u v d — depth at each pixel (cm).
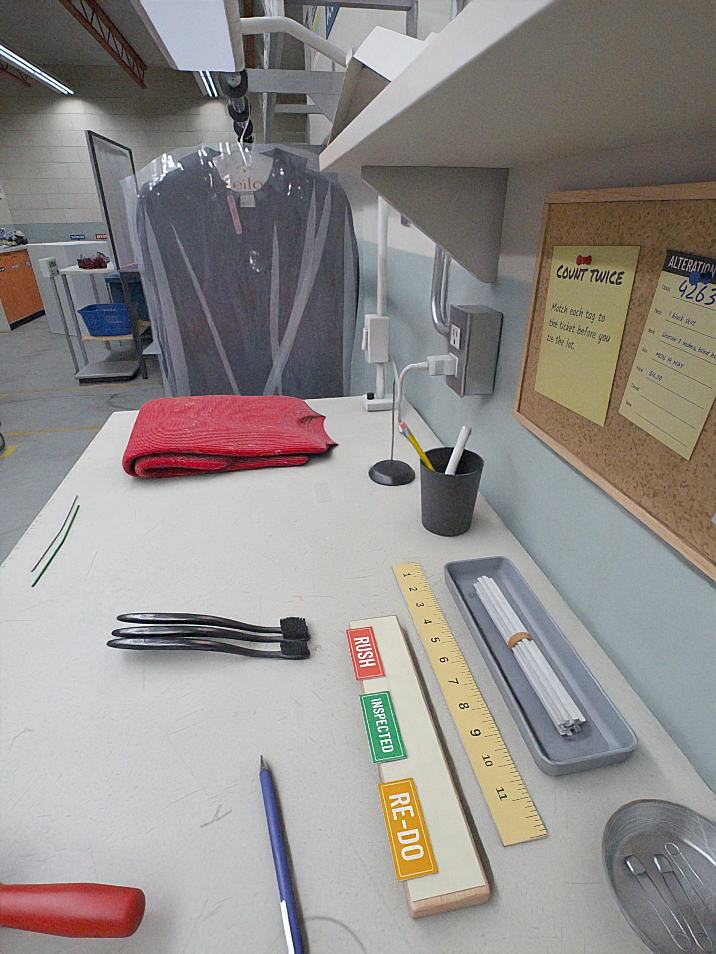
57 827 33.5
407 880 29.4
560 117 28.1
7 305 618.2
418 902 28.5
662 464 38.2
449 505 61.1
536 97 23.3
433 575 57.2
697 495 35.2
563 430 51.4
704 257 32.6
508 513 68.3
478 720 40.4
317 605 52.9
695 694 38.1
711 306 32.4
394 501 71.9
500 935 28.3
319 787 36.0
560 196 47.5
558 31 14.8
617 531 45.8
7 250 624.4
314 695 43.0
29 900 26.8
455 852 30.8
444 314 86.2
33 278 694.0
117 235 402.6
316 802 35.1
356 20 132.1
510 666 45.3
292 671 45.3
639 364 39.5
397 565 58.4
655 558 41.2
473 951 27.7
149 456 76.0
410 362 110.5
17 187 728.0
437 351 91.7
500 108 25.8
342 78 89.7
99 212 762.1
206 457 78.3
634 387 40.3
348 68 44.9
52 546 62.4
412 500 72.1
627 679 46.1
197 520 67.6
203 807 34.7
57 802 34.9
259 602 53.3
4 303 611.4
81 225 765.9
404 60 32.1
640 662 44.1
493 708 41.8
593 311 44.6
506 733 39.7
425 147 41.2
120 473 80.0
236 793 35.6
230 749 38.6
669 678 40.7
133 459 78.8
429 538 63.7
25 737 39.4
